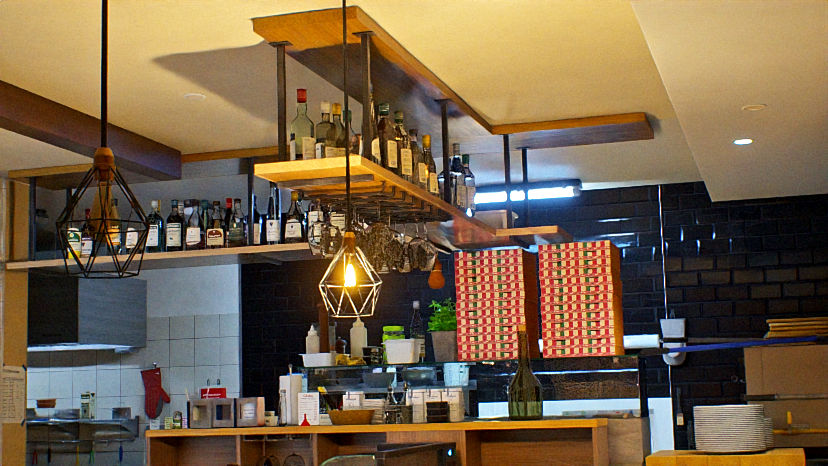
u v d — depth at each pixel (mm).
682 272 8044
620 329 5838
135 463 9206
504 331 5862
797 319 7307
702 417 5573
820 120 4809
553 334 5703
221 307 9160
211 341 9150
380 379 8358
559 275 5729
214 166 6214
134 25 4044
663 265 8080
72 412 9186
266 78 4746
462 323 5926
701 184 8074
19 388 6632
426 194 4528
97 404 9355
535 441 5674
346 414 5661
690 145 5220
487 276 5919
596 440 5316
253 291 9102
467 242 5786
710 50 3782
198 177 6498
